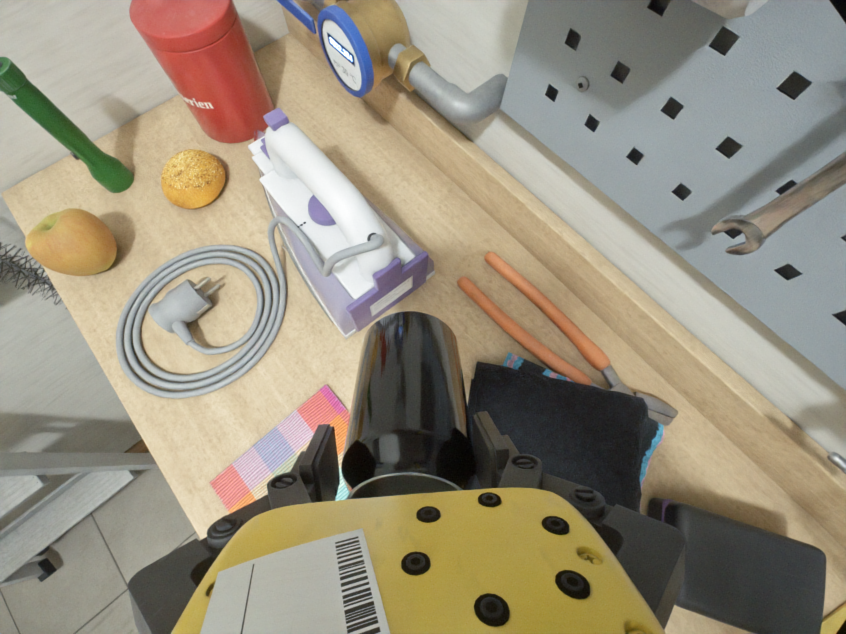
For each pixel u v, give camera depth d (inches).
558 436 13.07
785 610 10.80
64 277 16.68
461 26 12.70
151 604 3.84
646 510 13.42
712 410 13.84
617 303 14.28
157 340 15.68
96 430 38.00
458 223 17.36
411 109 16.91
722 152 8.38
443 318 15.87
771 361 11.49
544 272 16.52
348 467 6.80
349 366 15.24
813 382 10.86
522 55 10.72
